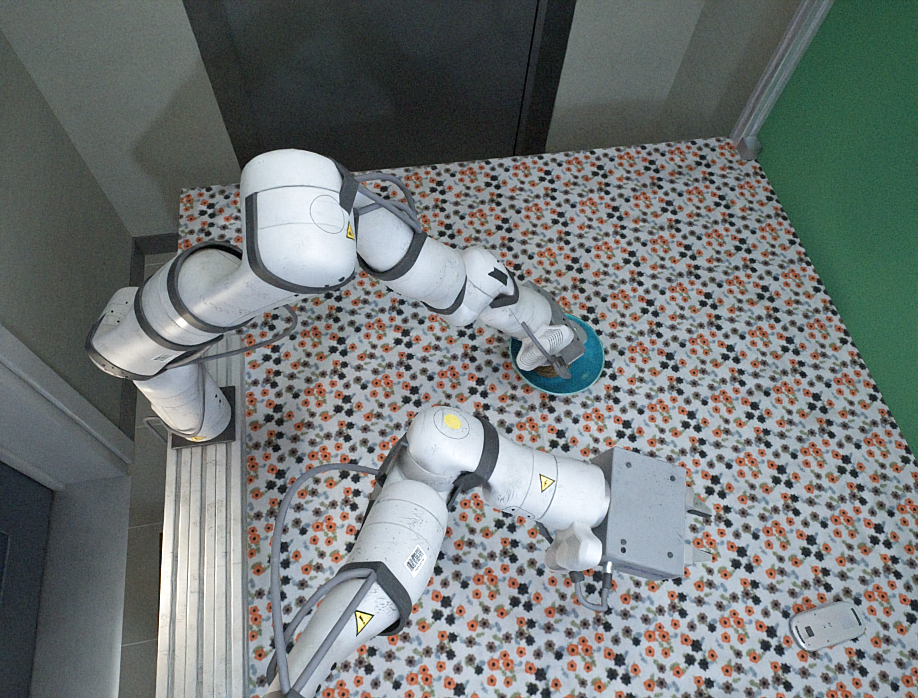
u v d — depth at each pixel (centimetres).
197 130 180.5
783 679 96.8
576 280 130.8
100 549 172.9
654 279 131.6
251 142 186.0
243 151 188.3
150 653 161.8
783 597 102.5
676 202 141.8
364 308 125.8
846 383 121.5
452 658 96.7
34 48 152.2
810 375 122.1
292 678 41.4
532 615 99.9
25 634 157.9
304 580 101.3
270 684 44.8
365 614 47.1
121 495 180.1
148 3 147.8
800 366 123.0
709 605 101.6
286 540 104.1
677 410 117.6
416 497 55.5
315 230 49.5
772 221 140.2
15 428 147.0
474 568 103.0
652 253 134.8
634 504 66.0
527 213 138.9
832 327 127.5
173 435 107.1
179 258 62.0
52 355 149.6
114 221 199.0
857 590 103.4
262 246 49.4
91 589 168.0
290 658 43.6
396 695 94.0
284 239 48.9
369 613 47.4
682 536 66.2
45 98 163.9
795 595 102.7
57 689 156.8
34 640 161.3
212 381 100.3
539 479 63.0
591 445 113.8
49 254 154.9
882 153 113.4
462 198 140.3
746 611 101.3
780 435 116.0
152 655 161.6
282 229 49.0
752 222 139.8
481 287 77.9
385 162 208.9
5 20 145.5
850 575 104.5
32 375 137.3
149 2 147.7
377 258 64.2
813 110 128.9
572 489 63.5
